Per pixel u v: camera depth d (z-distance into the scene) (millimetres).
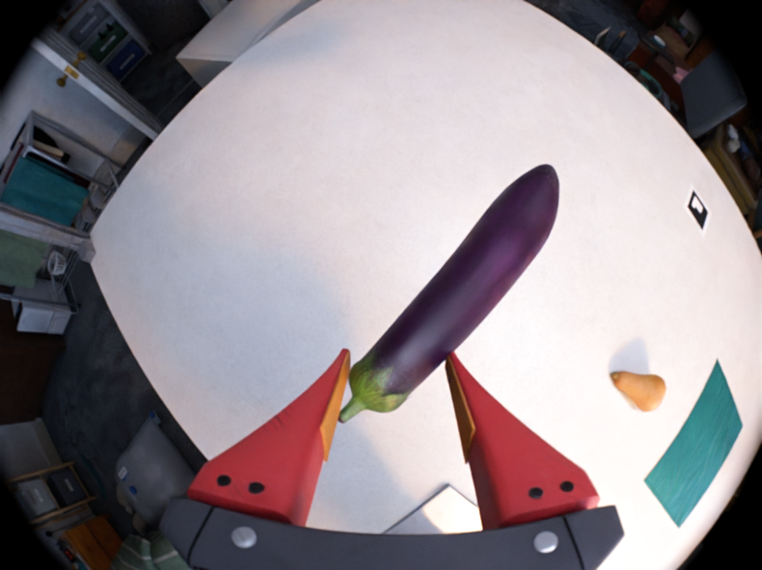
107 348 1502
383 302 495
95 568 823
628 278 451
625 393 427
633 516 379
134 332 543
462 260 182
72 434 1484
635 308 443
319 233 520
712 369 393
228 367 510
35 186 823
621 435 417
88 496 1340
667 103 883
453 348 167
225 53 732
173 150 587
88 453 1448
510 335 467
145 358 533
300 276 514
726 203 425
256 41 723
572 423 435
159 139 599
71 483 1279
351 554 50
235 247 534
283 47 591
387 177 519
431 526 429
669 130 467
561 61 515
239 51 725
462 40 544
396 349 157
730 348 388
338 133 540
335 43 575
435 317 164
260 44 603
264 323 512
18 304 1112
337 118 545
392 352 157
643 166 468
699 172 446
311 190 531
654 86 851
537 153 496
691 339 414
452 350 167
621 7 1433
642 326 437
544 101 507
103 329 1522
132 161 1654
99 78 874
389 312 492
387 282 498
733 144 744
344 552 51
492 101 518
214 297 528
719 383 384
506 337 468
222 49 738
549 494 65
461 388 133
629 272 452
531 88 514
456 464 451
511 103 513
